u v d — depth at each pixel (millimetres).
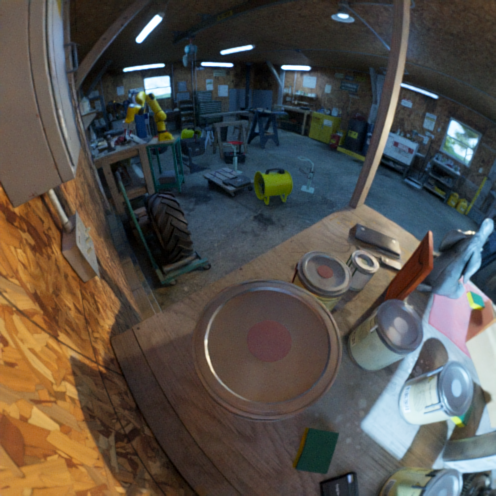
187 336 386
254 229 2229
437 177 3268
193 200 2655
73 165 212
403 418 231
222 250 1979
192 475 191
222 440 244
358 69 3647
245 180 2710
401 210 2790
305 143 5243
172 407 282
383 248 587
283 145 4865
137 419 240
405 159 3698
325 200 2787
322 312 226
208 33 2259
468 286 458
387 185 3522
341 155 4698
